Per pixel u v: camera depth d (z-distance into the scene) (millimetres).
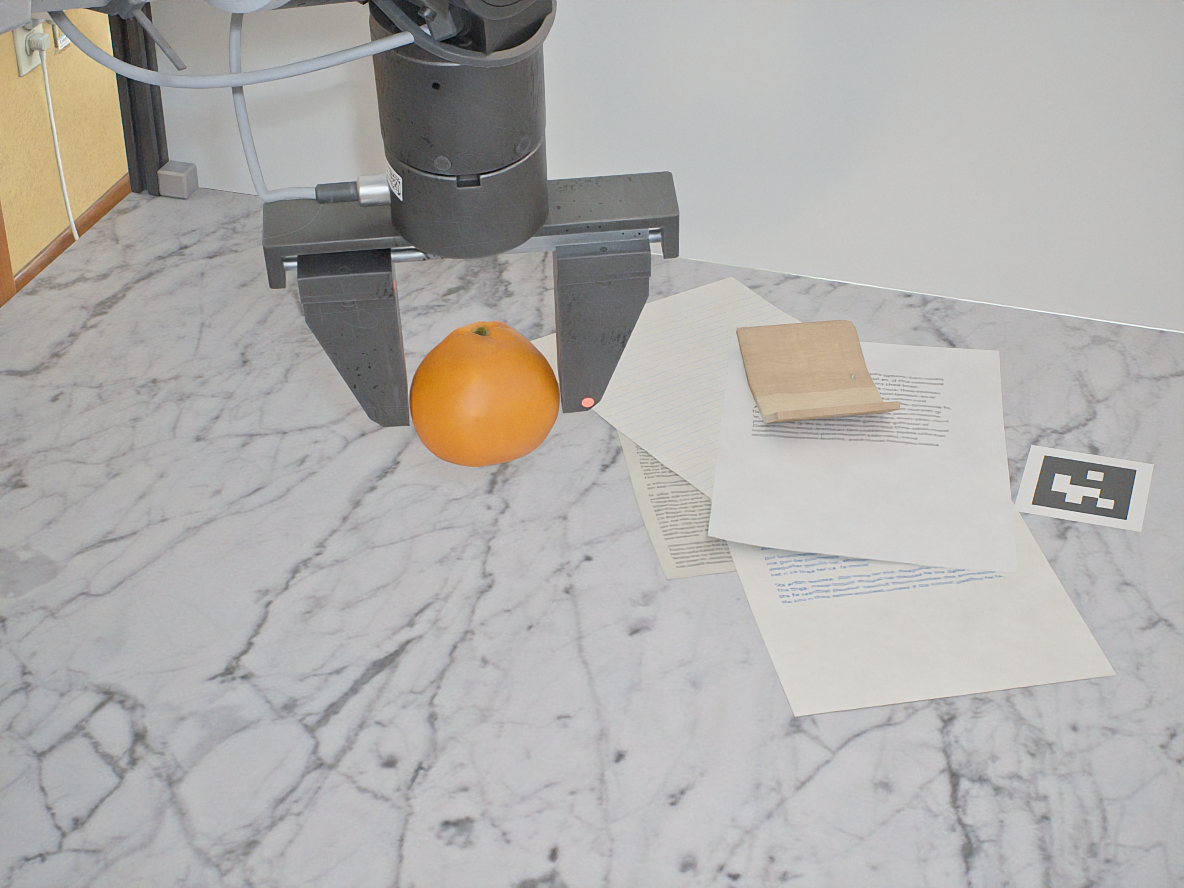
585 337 824
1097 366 1195
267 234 784
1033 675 970
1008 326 1233
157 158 1372
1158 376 1185
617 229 788
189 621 1011
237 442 1139
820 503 1082
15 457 1129
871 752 929
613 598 1022
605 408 1161
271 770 923
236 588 1032
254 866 875
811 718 948
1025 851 877
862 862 873
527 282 1282
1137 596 1019
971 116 1198
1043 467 1111
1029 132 1192
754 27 1212
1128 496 1088
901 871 868
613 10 1234
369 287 789
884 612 1010
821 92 1219
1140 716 946
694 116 1253
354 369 825
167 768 925
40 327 1243
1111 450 1124
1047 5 1151
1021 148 1198
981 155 1208
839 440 1130
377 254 791
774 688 966
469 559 1050
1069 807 898
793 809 900
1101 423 1146
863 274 1271
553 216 787
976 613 1009
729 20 1215
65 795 911
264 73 696
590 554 1052
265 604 1021
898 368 1194
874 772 918
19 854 881
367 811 901
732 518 1071
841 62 1206
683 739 937
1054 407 1160
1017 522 1070
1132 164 1182
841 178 1243
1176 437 1134
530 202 768
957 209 1230
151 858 879
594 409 1160
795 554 1048
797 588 1026
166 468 1119
